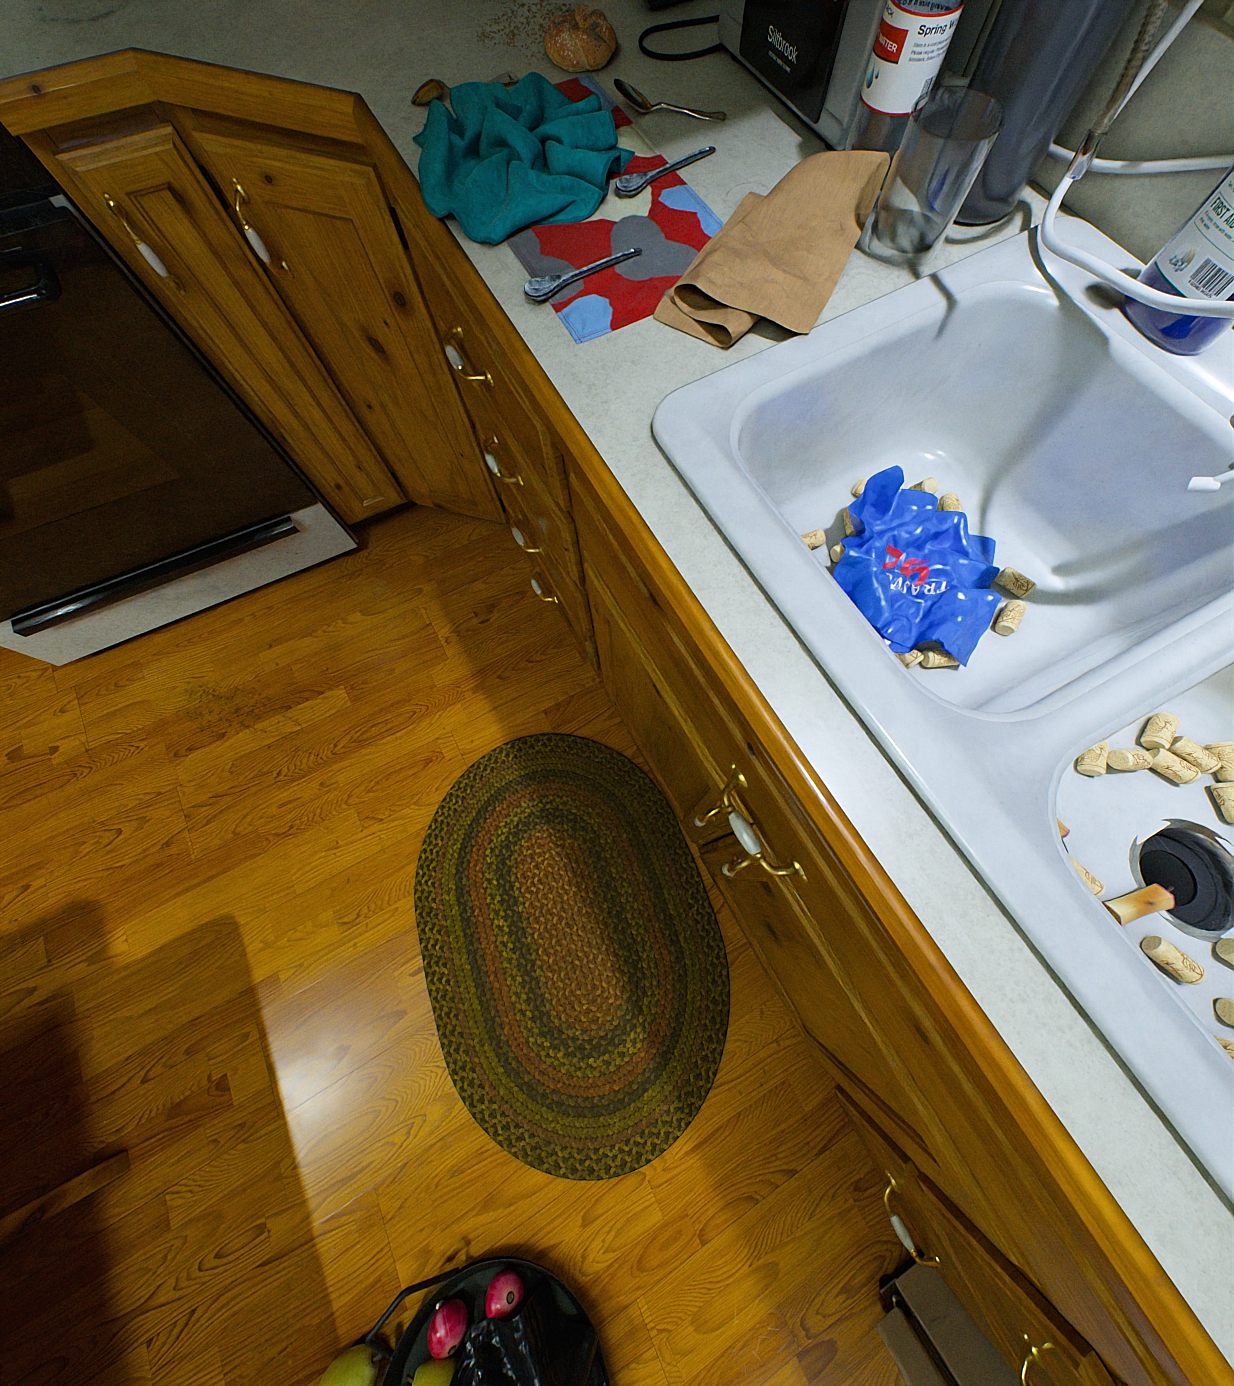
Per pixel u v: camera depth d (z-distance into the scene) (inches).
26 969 45.97
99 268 31.64
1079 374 21.10
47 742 52.50
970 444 25.85
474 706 53.56
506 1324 35.17
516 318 21.12
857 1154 41.40
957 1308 34.38
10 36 27.33
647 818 49.41
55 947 46.50
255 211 32.07
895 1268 39.33
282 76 26.36
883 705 15.11
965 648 22.54
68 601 47.27
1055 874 13.59
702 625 16.56
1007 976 13.25
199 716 53.31
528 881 47.56
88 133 28.78
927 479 24.84
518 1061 43.06
